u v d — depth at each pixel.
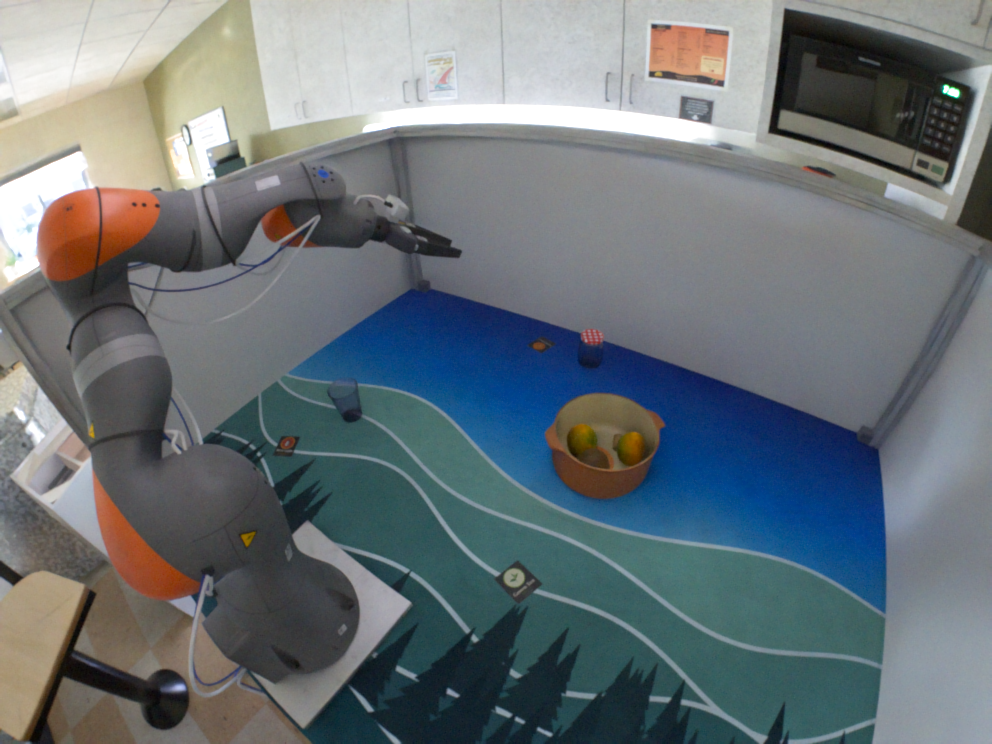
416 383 1.189
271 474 0.932
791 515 0.792
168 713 0.941
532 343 1.322
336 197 0.614
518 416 1.078
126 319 0.384
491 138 1.105
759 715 0.486
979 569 0.361
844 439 0.947
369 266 1.408
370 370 1.242
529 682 0.585
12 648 0.513
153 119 3.905
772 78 0.710
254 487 0.437
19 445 0.975
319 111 1.935
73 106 2.869
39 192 2.955
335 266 1.277
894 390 0.830
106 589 1.318
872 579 0.632
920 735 0.303
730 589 0.683
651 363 1.232
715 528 0.794
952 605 0.388
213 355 0.988
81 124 3.074
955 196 0.578
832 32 0.648
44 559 1.115
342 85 1.746
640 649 0.617
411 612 0.687
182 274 0.833
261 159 2.999
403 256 1.539
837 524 0.753
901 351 0.772
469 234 1.371
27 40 1.072
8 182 2.513
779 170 0.721
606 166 0.985
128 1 1.329
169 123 3.674
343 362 1.278
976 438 0.478
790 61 0.675
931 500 0.570
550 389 1.154
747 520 0.799
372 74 1.622
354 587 0.705
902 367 0.788
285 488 0.901
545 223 1.191
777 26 0.623
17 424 0.973
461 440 1.019
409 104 1.638
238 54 2.362
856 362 0.869
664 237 1.016
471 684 0.584
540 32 1.169
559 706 0.550
